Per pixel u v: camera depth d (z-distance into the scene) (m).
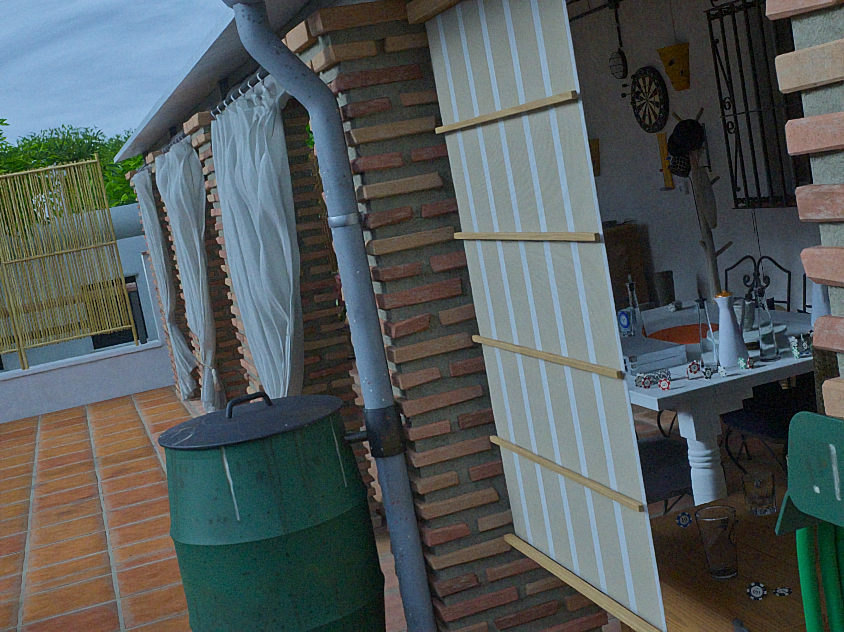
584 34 8.713
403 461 2.863
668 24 7.569
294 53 2.741
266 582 2.744
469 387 2.889
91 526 6.395
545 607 2.988
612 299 2.072
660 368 4.040
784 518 1.063
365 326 2.803
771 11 1.141
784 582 2.488
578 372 2.286
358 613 2.846
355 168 2.800
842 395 1.162
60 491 7.403
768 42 6.840
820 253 1.147
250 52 2.705
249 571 2.743
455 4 2.522
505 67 2.311
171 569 5.364
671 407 3.645
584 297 2.184
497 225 2.537
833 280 1.135
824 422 0.961
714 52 6.867
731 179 6.966
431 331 2.861
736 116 6.798
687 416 3.738
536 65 2.171
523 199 2.366
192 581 2.835
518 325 2.544
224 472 2.735
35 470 8.216
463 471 2.912
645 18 7.828
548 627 3.012
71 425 9.823
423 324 2.838
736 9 6.559
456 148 2.680
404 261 2.828
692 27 7.310
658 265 8.377
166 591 5.065
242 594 2.755
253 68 4.644
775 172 6.915
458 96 2.598
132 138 7.552
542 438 2.549
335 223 2.774
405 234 2.824
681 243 8.001
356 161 2.782
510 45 2.266
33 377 10.703
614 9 8.156
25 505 7.188
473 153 2.584
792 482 1.025
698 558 2.711
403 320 2.826
